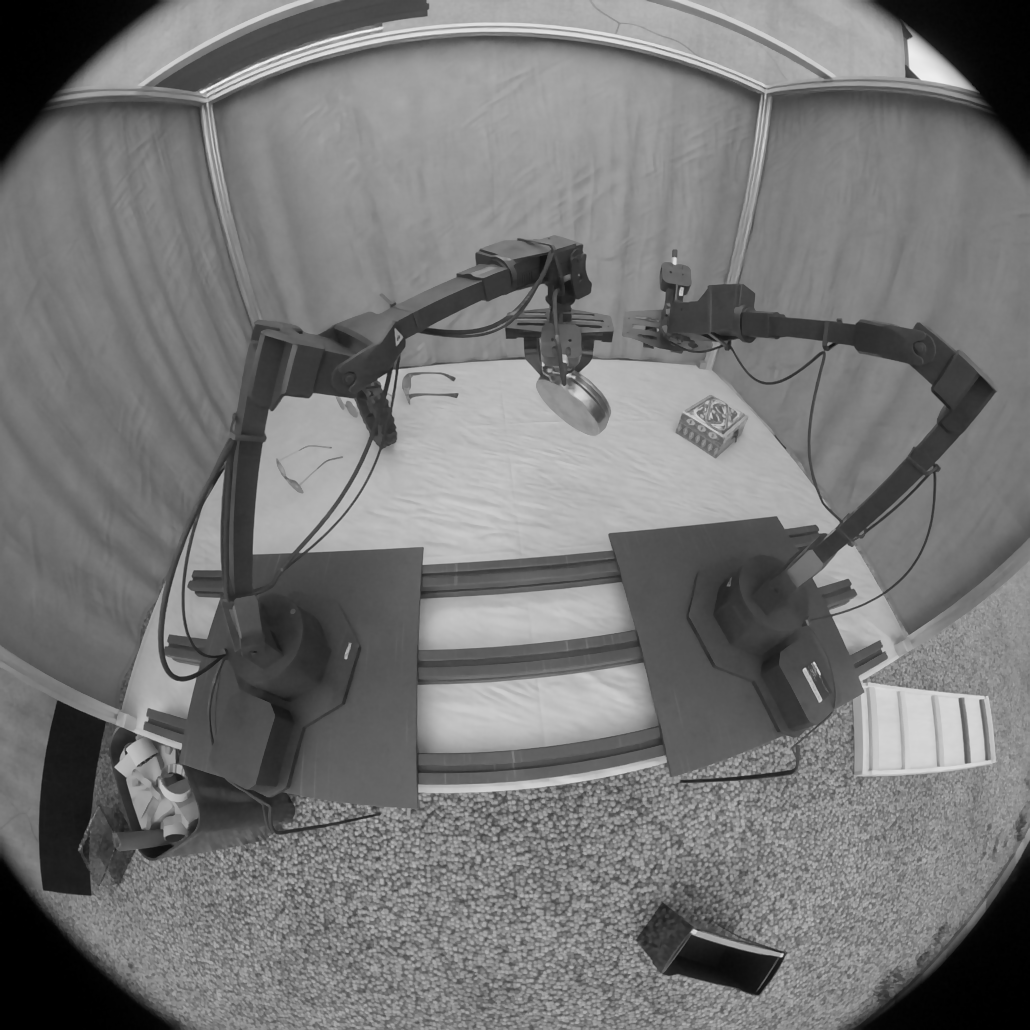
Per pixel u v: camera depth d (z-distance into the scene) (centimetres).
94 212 19.9
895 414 45.5
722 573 50.3
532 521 64.7
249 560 27.6
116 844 21.6
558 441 80.5
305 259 75.5
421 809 82.3
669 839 73.6
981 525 27.7
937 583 37.1
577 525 64.1
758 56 34.4
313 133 48.5
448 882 66.6
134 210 29.0
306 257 75.0
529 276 33.5
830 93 23.6
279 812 67.1
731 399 98.8
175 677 19.4
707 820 75.9
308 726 35.4
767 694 36.8
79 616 29.2
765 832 68.7
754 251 76.3
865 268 42.7
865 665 37.9
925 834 41.8
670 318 39.9
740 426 78.7
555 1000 37.7
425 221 74.6
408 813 81.0
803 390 72.4
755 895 53.9
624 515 65.7
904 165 20.4
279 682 33.1
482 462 75.5
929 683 87.1
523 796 86.5
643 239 81.9
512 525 64.1
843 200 39.9
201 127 33.6
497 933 55.4
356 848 70.9
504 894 64.6
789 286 67.3
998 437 22.9
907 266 32.0
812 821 66.5
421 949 49.7
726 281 88.8
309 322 91.3
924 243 25.9
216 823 42.5
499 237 80.7
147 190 29.8
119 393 40.5
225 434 77.2
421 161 61.4
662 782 86.9
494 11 33.8
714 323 33.7
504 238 81.3
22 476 19.6
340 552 54.0
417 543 61.2
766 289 77.1
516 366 106.6
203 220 50.5
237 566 26.8
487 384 98.5
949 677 85.0
